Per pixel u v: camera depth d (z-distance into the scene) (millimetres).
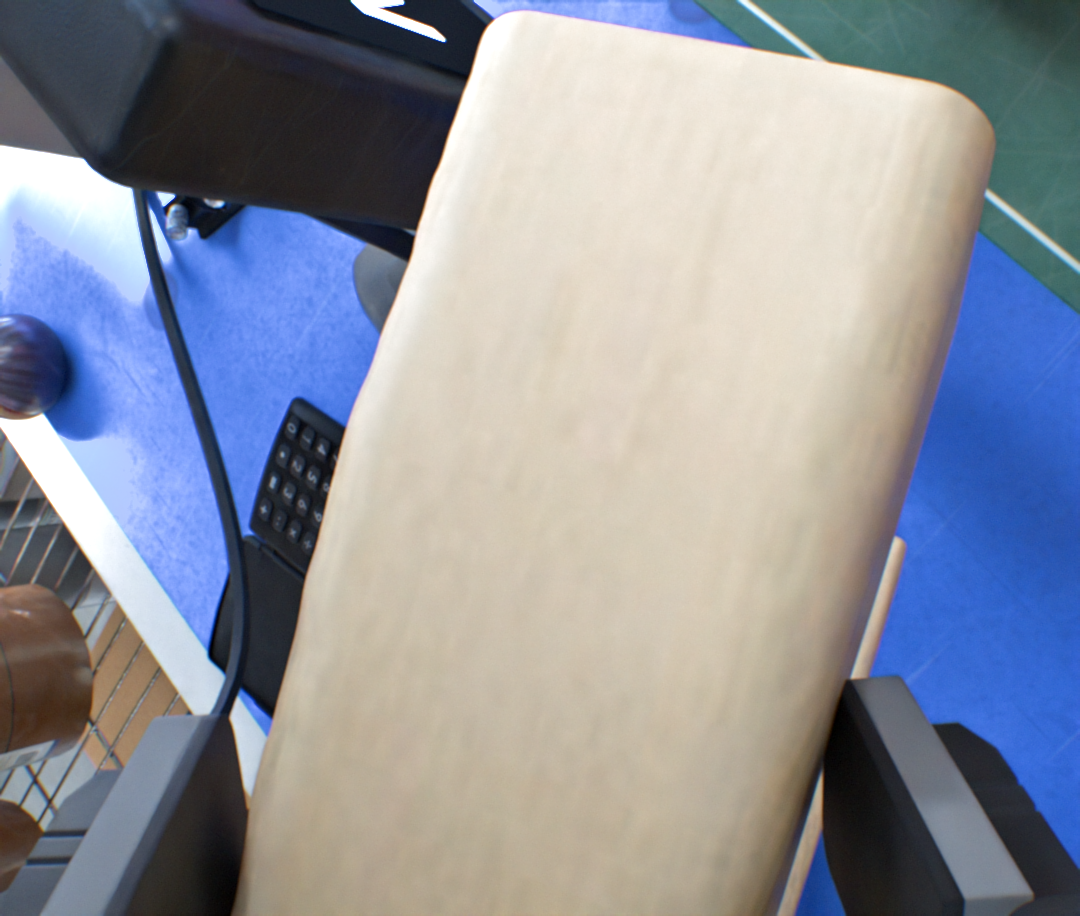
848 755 112
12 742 928
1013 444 363
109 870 94
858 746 108
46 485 643
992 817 101
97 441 612
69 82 128
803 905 411
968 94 360
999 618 369
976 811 95
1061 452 355
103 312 602
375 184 155
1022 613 365
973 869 88
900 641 387
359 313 506
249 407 547
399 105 148
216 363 557
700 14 411
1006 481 365
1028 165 352
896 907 98
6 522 1432
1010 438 363
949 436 374
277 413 537
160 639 597
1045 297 355
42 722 943
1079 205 345
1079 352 351
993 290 363
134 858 95
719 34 407
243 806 123
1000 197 357
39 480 646
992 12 354
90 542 624
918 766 102
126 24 122
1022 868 94
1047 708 362
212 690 578
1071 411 353
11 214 643
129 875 93
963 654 376
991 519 368
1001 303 362
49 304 628
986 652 372
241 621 439
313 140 142
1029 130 351
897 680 116
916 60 368
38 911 95
